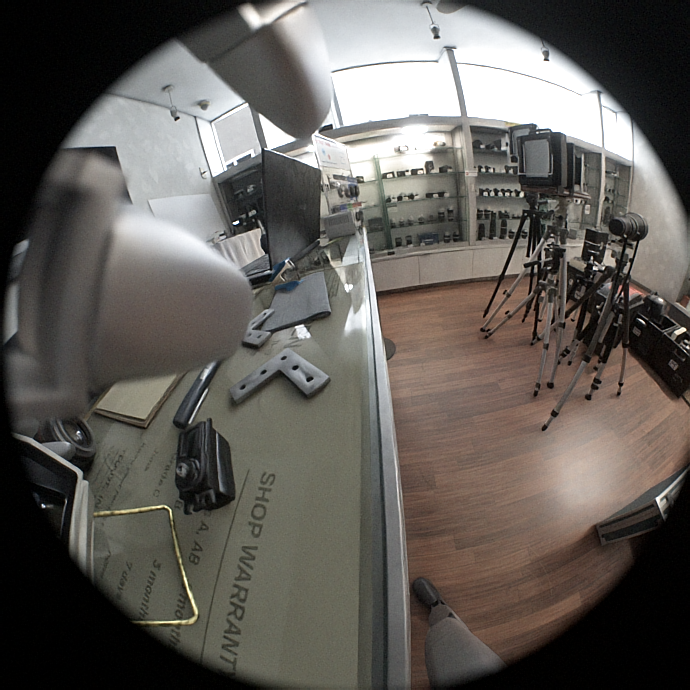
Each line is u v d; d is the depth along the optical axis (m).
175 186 1.101
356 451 0.095
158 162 0.875
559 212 0.699
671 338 0.481
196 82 0.641
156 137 0.770
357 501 0.076
